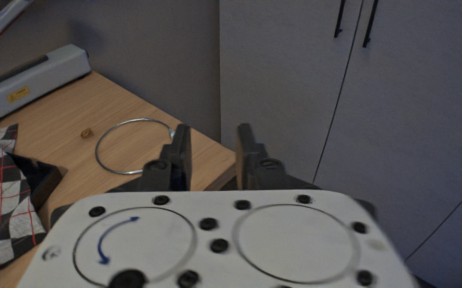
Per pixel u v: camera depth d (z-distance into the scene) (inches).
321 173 42.50
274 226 2.82
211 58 45.29
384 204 37.42
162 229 2.71
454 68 22.84
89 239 2.52
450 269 34.64
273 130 44.30
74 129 16.90
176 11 34.99
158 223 2.80
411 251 38.22
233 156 15.49
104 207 3.03
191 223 2.81
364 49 28.19
